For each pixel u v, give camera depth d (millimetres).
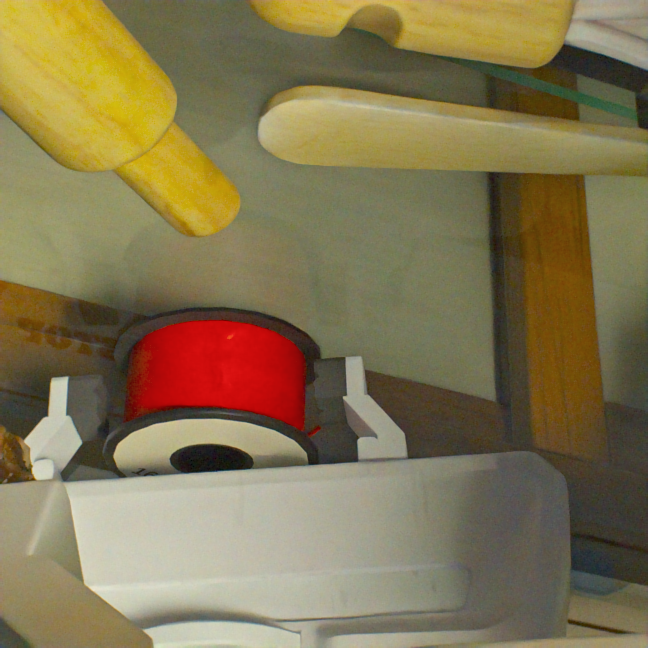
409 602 491
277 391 543
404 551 498
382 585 495
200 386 535
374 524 504
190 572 500
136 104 418
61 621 127
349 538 502
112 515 513
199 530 508
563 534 494
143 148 427
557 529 494
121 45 412
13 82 401
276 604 495
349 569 496
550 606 478
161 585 501
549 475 507
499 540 497
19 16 387
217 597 498
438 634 472
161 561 503
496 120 457
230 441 538
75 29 398
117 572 502
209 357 541
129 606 498
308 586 497
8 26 387
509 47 396
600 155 467
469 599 487
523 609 477
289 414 543
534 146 464
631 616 2709
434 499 507
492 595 486
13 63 396
